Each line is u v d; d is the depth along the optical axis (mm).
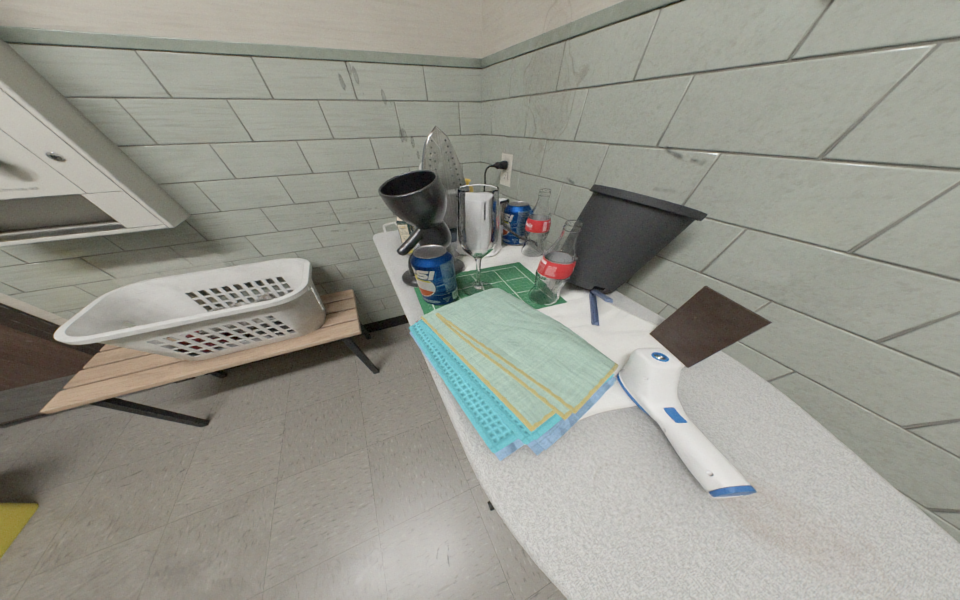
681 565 170
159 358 799
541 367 274
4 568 684
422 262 329
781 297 339
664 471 216
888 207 246
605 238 346
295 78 596
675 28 330
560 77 505
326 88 628
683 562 171
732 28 288
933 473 283
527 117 628
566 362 279
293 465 882
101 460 902
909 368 271
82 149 491
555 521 190
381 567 678
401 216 356
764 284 350
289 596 638
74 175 511
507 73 631
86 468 882
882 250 258
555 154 594
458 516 763
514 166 752
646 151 417
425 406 1059
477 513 769
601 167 501
